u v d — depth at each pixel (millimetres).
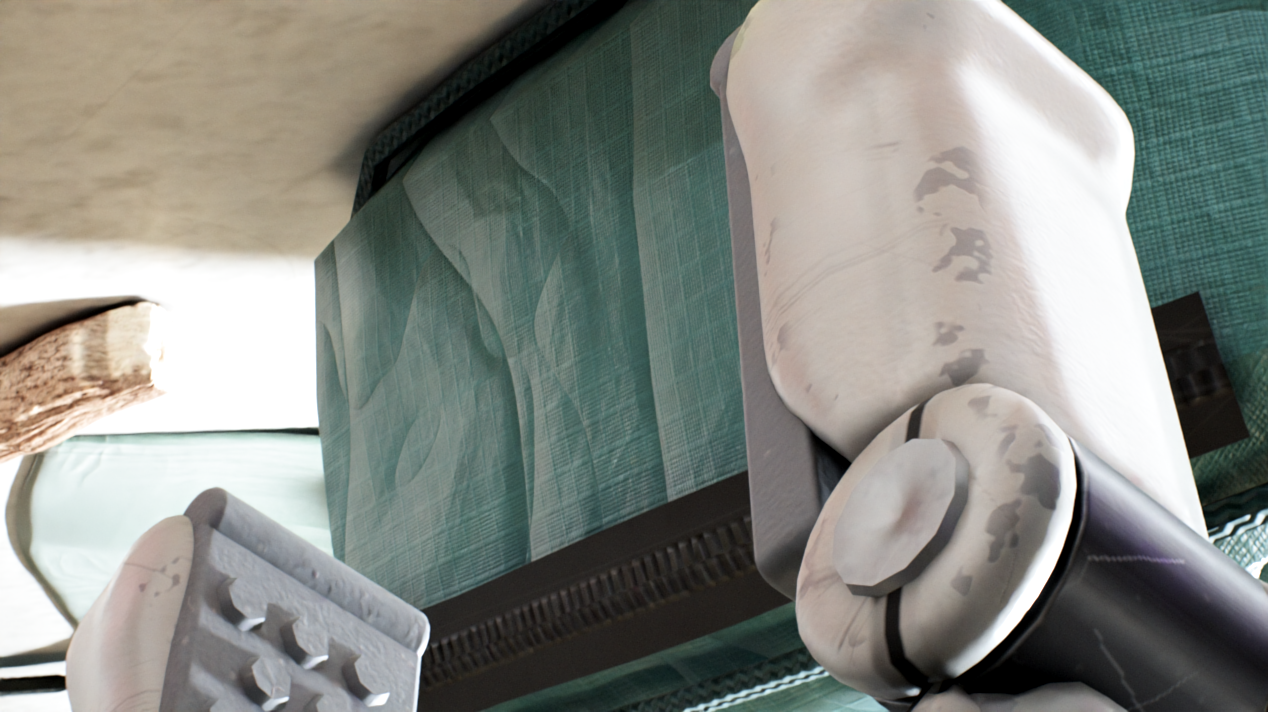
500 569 319
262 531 153
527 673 315
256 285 421
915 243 113
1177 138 243
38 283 406
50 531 546
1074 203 121
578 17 324
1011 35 127
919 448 102
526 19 333
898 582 99
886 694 100
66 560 585
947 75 121
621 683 312
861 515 102
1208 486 245
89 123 347
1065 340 110
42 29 316
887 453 104
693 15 291
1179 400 239
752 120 126
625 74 301
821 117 122
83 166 361
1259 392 240
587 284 303
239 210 386
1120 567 99
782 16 129
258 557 153
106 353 419
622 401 297
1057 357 109
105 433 494
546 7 327
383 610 157
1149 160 244
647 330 294
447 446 327
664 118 293
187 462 515
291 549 154
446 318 328
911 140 118
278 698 147
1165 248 242
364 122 359
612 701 315
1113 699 100
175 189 375
